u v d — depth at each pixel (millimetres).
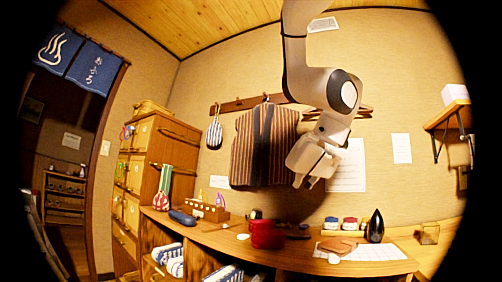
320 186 692
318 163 360
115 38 948
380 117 613
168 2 930
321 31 893
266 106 865
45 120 1083
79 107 1598
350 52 759
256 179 765
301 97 334
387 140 574
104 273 716
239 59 1193
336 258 285
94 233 770
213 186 985
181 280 487
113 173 1020
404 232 406
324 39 868
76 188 1500
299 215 700
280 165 723
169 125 893
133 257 637
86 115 1719
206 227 559
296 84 329
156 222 721
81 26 626
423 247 248
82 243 1013
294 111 788
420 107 494
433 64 446
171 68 1585
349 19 800
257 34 1186
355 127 672
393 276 217
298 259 325
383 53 645
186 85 1464
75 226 1259
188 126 1027
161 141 839
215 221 641
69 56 593
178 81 1576
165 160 857
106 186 949
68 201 1338
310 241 452
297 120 776
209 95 1239
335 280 432
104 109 955
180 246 706
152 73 1369
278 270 326
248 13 1081
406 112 538
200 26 1229
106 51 896
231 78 1171
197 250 526
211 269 578
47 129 1121
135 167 795
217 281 447
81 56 677
